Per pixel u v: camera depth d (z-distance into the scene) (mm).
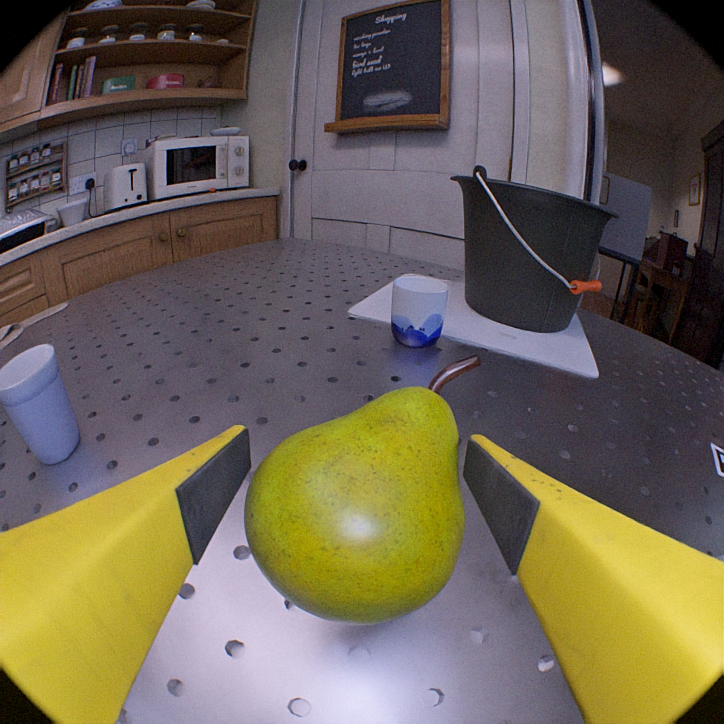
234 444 82
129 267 929
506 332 517
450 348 464
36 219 579
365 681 125
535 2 397
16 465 203
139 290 686
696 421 316
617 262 3405
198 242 1120
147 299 624
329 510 73
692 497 207
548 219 408
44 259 647
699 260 1527
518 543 56
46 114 491
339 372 398
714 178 1067
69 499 196
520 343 485
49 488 197
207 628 142
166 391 346
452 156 859
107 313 562
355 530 71
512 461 72
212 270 809
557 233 415
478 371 413
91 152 913
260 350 437
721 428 295
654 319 2546
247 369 395
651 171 2514
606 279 3604
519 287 490
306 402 345
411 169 959
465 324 533
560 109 583
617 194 1707
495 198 440
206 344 448
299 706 114
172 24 688
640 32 647
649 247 2522
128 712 75
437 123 763
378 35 734
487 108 710
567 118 576
